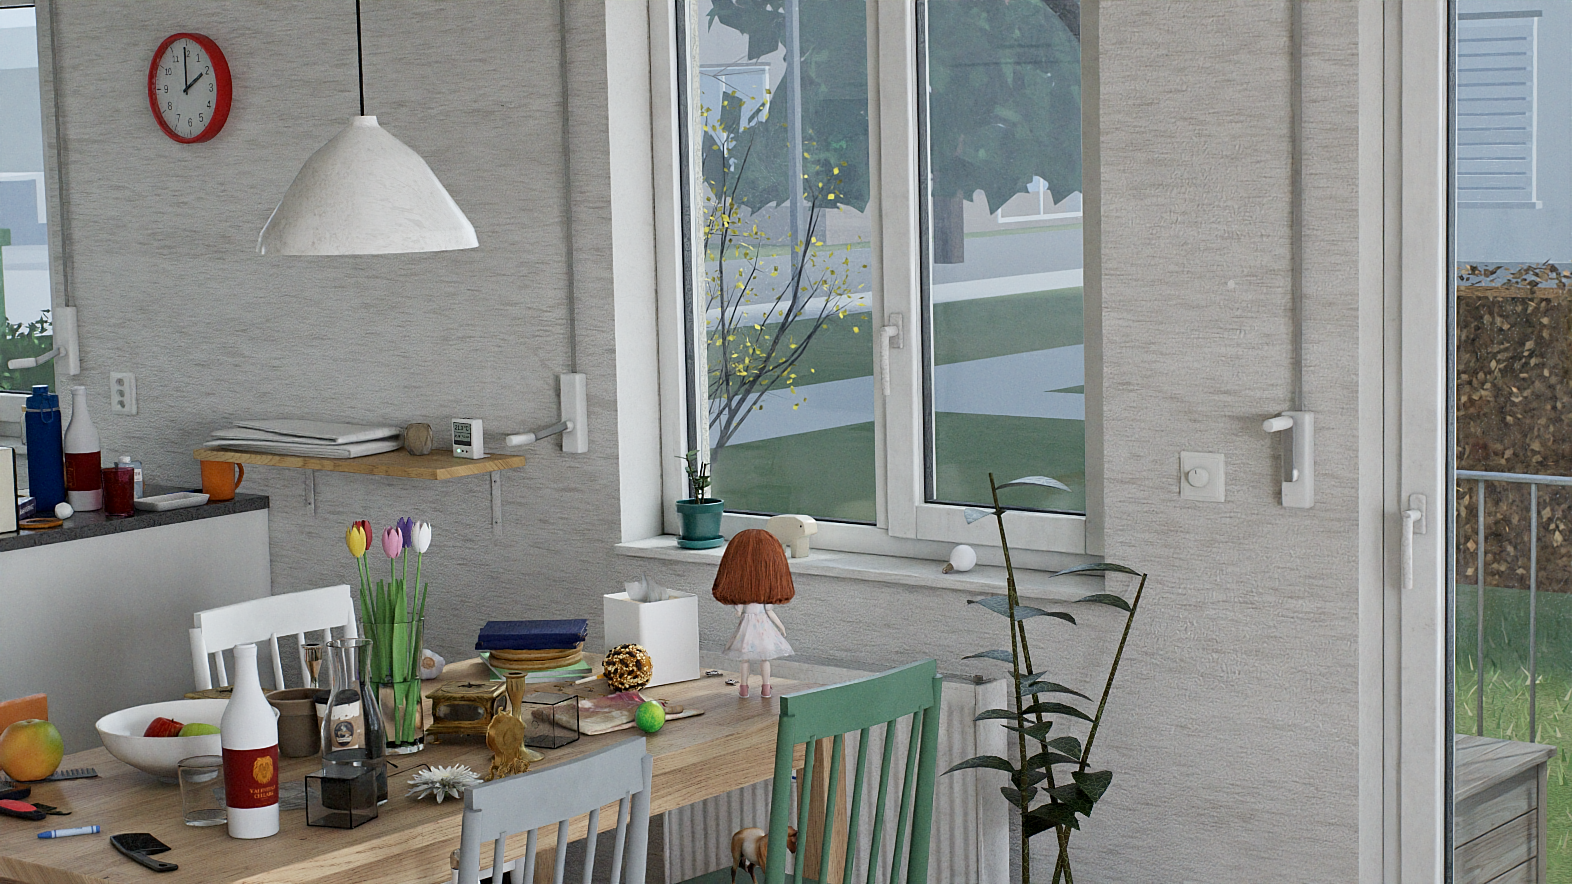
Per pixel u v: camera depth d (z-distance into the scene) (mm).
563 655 5294
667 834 5894
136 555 6434
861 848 5582
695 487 5955
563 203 6054
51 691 6267
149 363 6948
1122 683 5315
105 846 4137
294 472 6667
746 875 4961
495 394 6237
